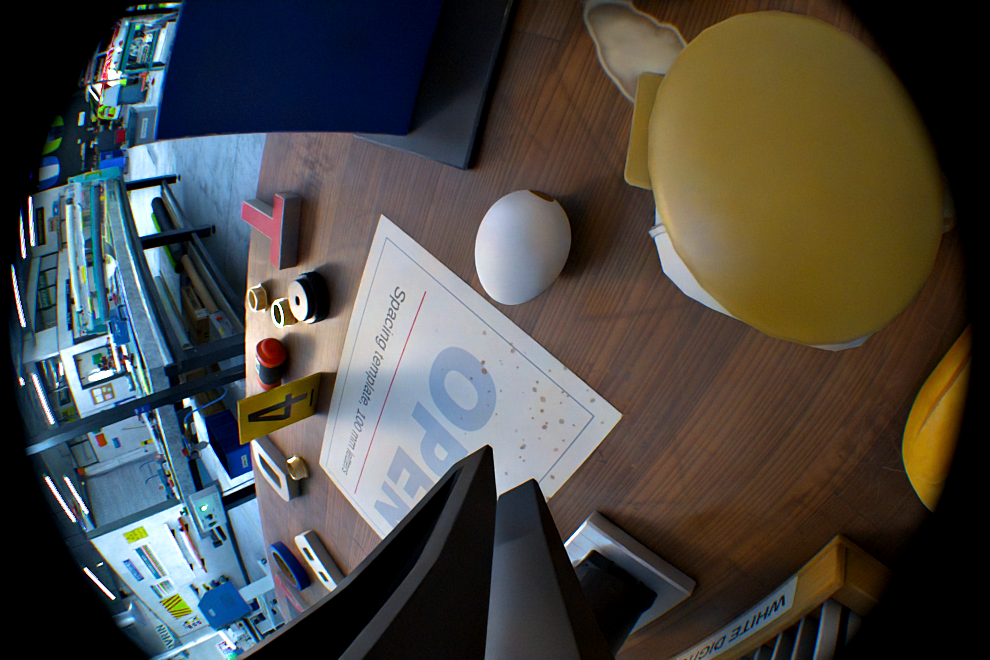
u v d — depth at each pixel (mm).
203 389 1652
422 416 315
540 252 188
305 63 174
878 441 135
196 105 141
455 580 52
